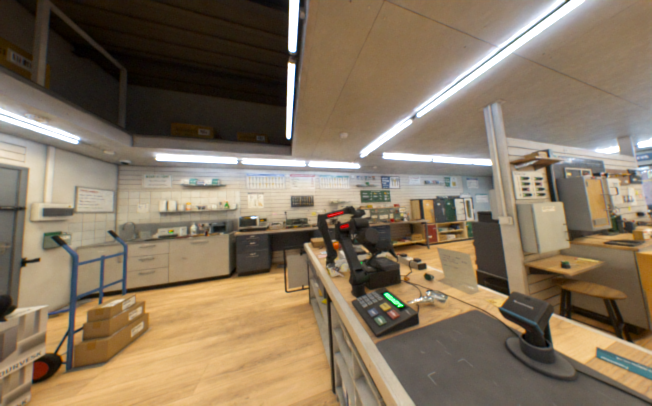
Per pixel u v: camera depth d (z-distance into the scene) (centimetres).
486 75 114.3
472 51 95.8
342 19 76.7
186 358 117.2
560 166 159.8
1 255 156.2
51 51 197.4
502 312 40.1
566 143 261.7
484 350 41.8
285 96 333.7
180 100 306.7
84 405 90.3
